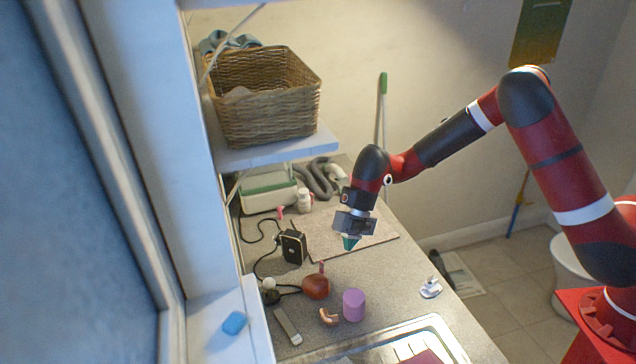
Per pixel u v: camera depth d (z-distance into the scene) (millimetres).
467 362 1008
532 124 784
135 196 577
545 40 1942
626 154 2160
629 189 1995
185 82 563
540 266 2458
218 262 768
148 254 578
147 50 525
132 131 578
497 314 2180
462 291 2318
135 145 591
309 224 1484
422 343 1066
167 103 571
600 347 987
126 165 550
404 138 2009
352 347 1059
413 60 1780
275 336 1100
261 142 801
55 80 413
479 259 2531
